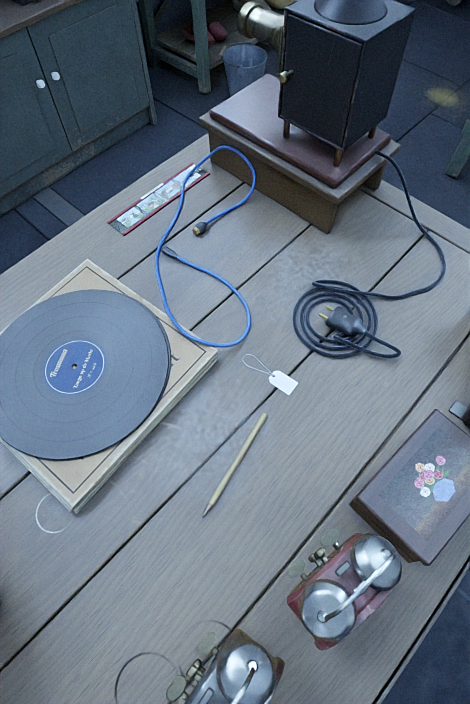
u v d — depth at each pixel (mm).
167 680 452
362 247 726
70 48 1573
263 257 719
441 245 727
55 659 461
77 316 639
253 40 2213
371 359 628
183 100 2186
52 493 532
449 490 479
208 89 2191
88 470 538
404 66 2316
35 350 613
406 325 654
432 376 614
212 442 575
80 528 526
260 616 480
